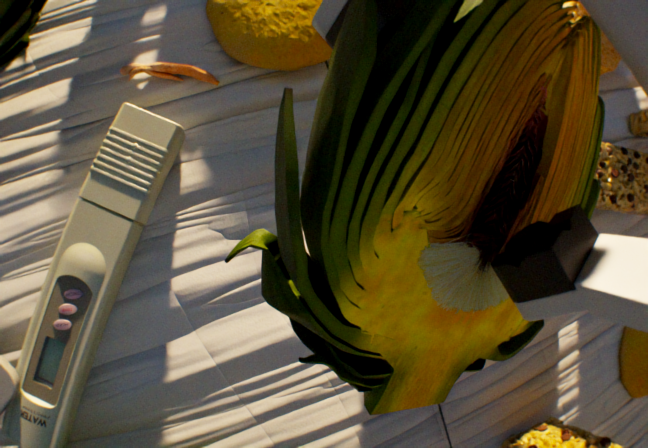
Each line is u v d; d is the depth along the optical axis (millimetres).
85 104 166
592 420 214
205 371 169
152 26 175
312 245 70
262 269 80
